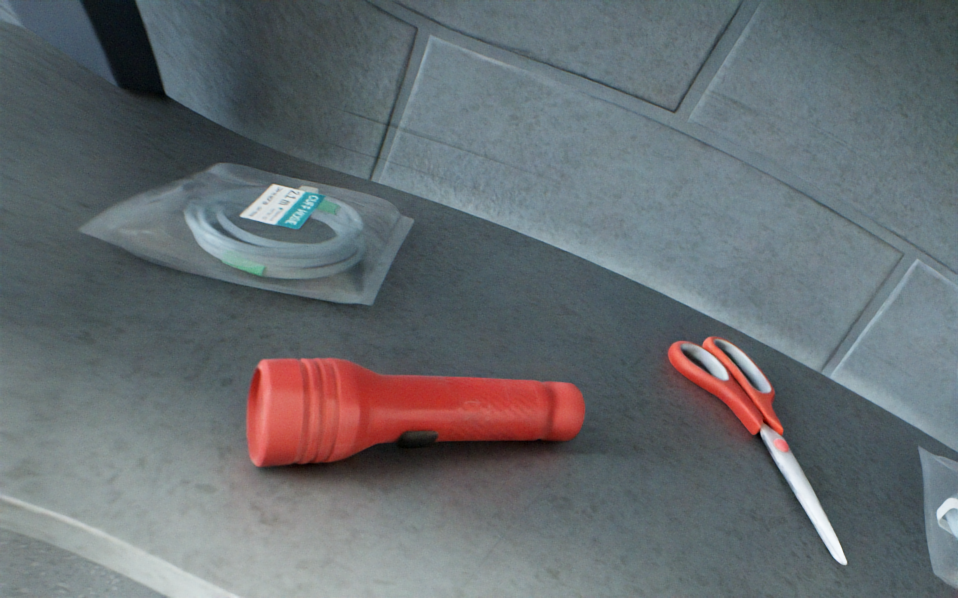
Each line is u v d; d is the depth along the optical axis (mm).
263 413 228
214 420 255
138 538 204
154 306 273
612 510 348
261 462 240
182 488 228
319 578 242
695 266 566
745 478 425
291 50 412
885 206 517
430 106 451
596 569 317
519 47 421
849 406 579
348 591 246
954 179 492
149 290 277
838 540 432
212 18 403
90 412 221
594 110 465
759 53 427
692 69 440
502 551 297
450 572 276
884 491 508
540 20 407
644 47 426
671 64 437
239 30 405
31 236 262
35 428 205
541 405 327
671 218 535
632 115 469
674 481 388
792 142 482
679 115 471
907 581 443
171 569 208
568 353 422
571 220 536
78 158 314
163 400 245
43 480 195
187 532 219
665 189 517
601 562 322
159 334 264
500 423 315
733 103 460
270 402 227
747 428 463
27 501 188
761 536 395
